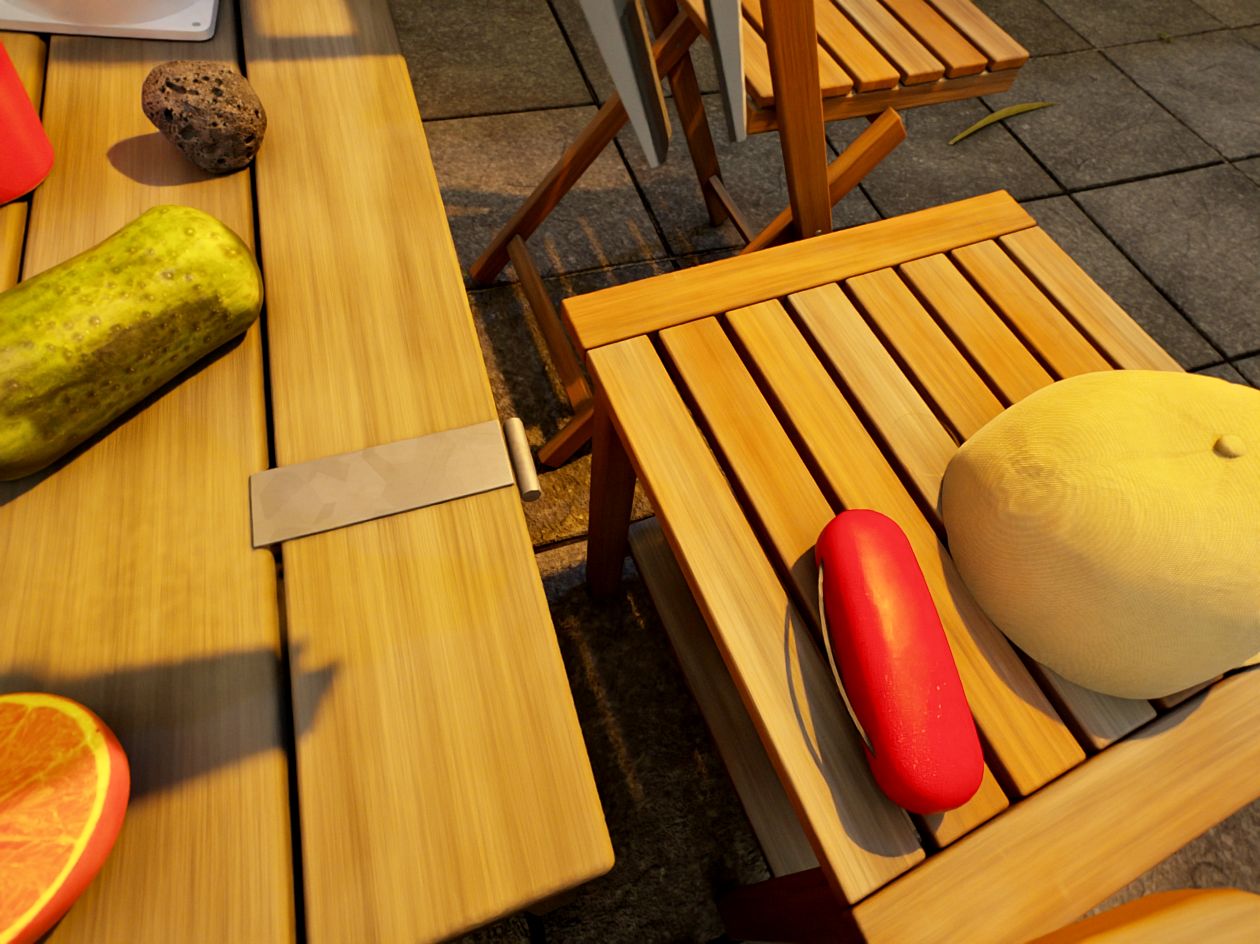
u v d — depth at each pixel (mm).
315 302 341
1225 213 1457
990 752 370
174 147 388
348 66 448
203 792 227
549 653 264
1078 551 360
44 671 241
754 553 411
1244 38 1889
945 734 328
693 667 702
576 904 687
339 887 218
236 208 369
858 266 557
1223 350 1235
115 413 282
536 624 269
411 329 339
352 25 473
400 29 1477
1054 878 336
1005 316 550
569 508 919
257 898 214
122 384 276
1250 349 1242
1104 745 375
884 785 329
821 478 452
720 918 695
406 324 341
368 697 248
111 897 211
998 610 398
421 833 228
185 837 220
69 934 206
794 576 407
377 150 408
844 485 444
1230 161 1579
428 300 350
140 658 246
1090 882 337
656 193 1287
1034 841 344
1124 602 349
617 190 1278
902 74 694
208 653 250
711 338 498
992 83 748
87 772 197
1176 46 1829
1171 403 373
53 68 409
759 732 369
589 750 764
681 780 759
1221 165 1551
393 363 327
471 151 1290
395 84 444
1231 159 1574
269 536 273
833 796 345
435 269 362
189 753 232
